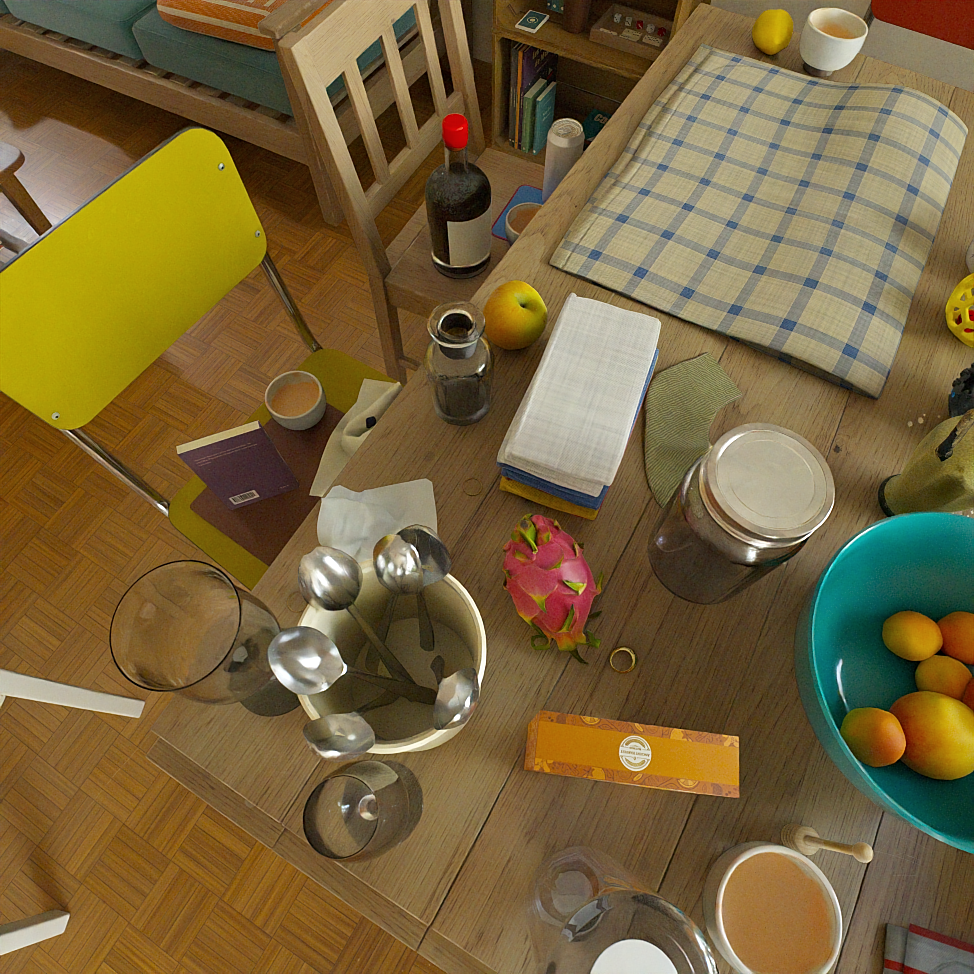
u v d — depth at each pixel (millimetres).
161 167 704
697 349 680
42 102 2069
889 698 513
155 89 1698
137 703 1201
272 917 1074
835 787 493
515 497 603
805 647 445
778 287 695
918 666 504
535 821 484
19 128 2009
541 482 556
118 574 1344
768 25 876
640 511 597
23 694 899
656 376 660
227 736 510
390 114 2016
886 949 440
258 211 1822
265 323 1641
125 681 1247
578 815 486
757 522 405
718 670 533
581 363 575
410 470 616
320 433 974
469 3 1837
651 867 470
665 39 1570
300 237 1775
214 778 518
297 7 1313
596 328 593
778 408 647
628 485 609
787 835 467
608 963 255
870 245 719
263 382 1560
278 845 497
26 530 1388
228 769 499
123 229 699
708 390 652
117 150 1950
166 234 744
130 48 1654
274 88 1506
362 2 858
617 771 383
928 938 440
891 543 512
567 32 1591
